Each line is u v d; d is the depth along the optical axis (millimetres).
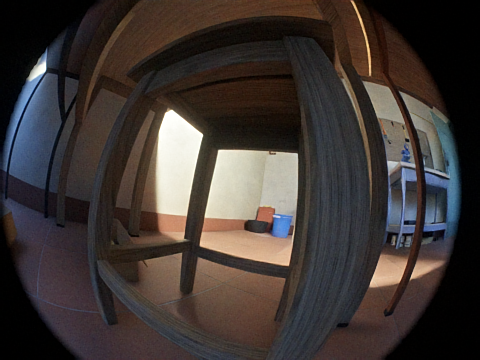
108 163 143
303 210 266
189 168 1220
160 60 144
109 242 151
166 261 539
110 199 152
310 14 132
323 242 55
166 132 1008
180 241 320
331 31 56
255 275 558
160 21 207
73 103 350
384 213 187
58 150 373
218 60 121
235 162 1734
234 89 213
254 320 259
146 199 928
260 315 281
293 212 2026
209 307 300
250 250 968
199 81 142
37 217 198
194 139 1233
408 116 136
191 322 224
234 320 256
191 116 277
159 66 157
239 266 305
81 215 540
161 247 259
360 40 119
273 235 1693
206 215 1414
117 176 159
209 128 342
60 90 123
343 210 54
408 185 809
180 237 995
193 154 1241
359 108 239
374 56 139
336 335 134
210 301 330
